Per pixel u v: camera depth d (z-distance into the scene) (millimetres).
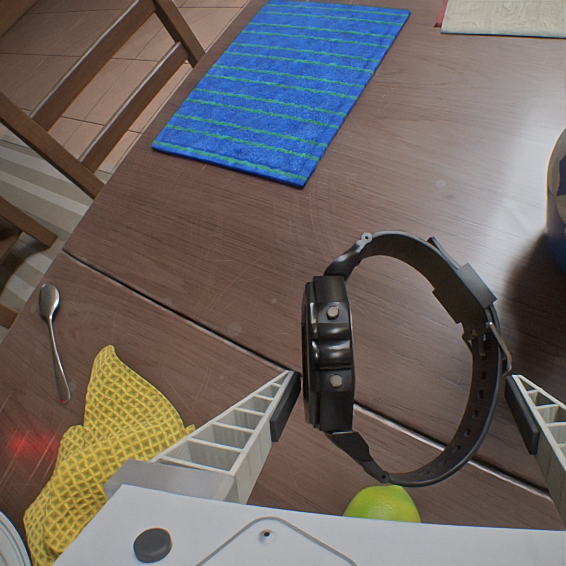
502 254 306
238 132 433
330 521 65
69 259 437
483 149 348
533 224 308
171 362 349
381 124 390
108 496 88
